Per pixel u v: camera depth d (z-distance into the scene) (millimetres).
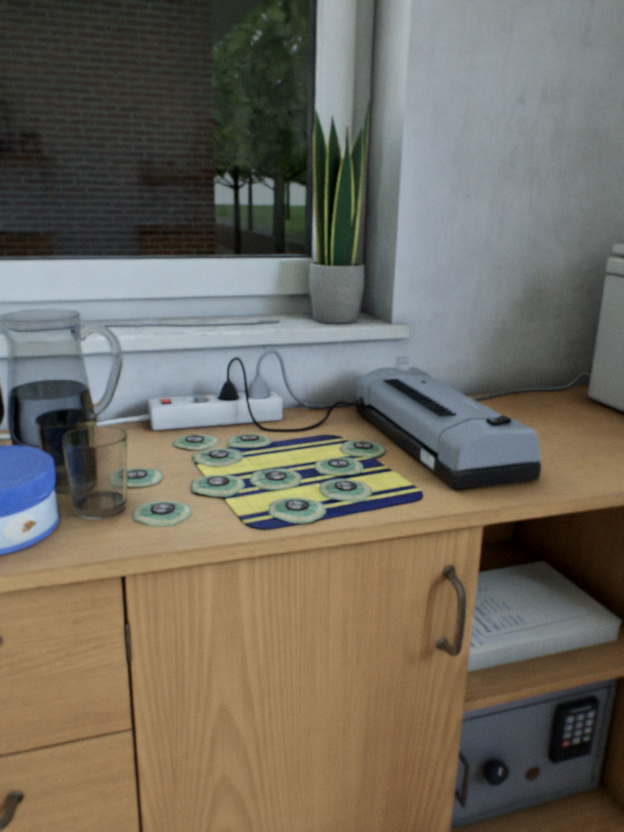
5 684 766
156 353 1197
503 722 1174
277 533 814
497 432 923
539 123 1287
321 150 1232
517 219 1333
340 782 966
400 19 1191
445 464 947
